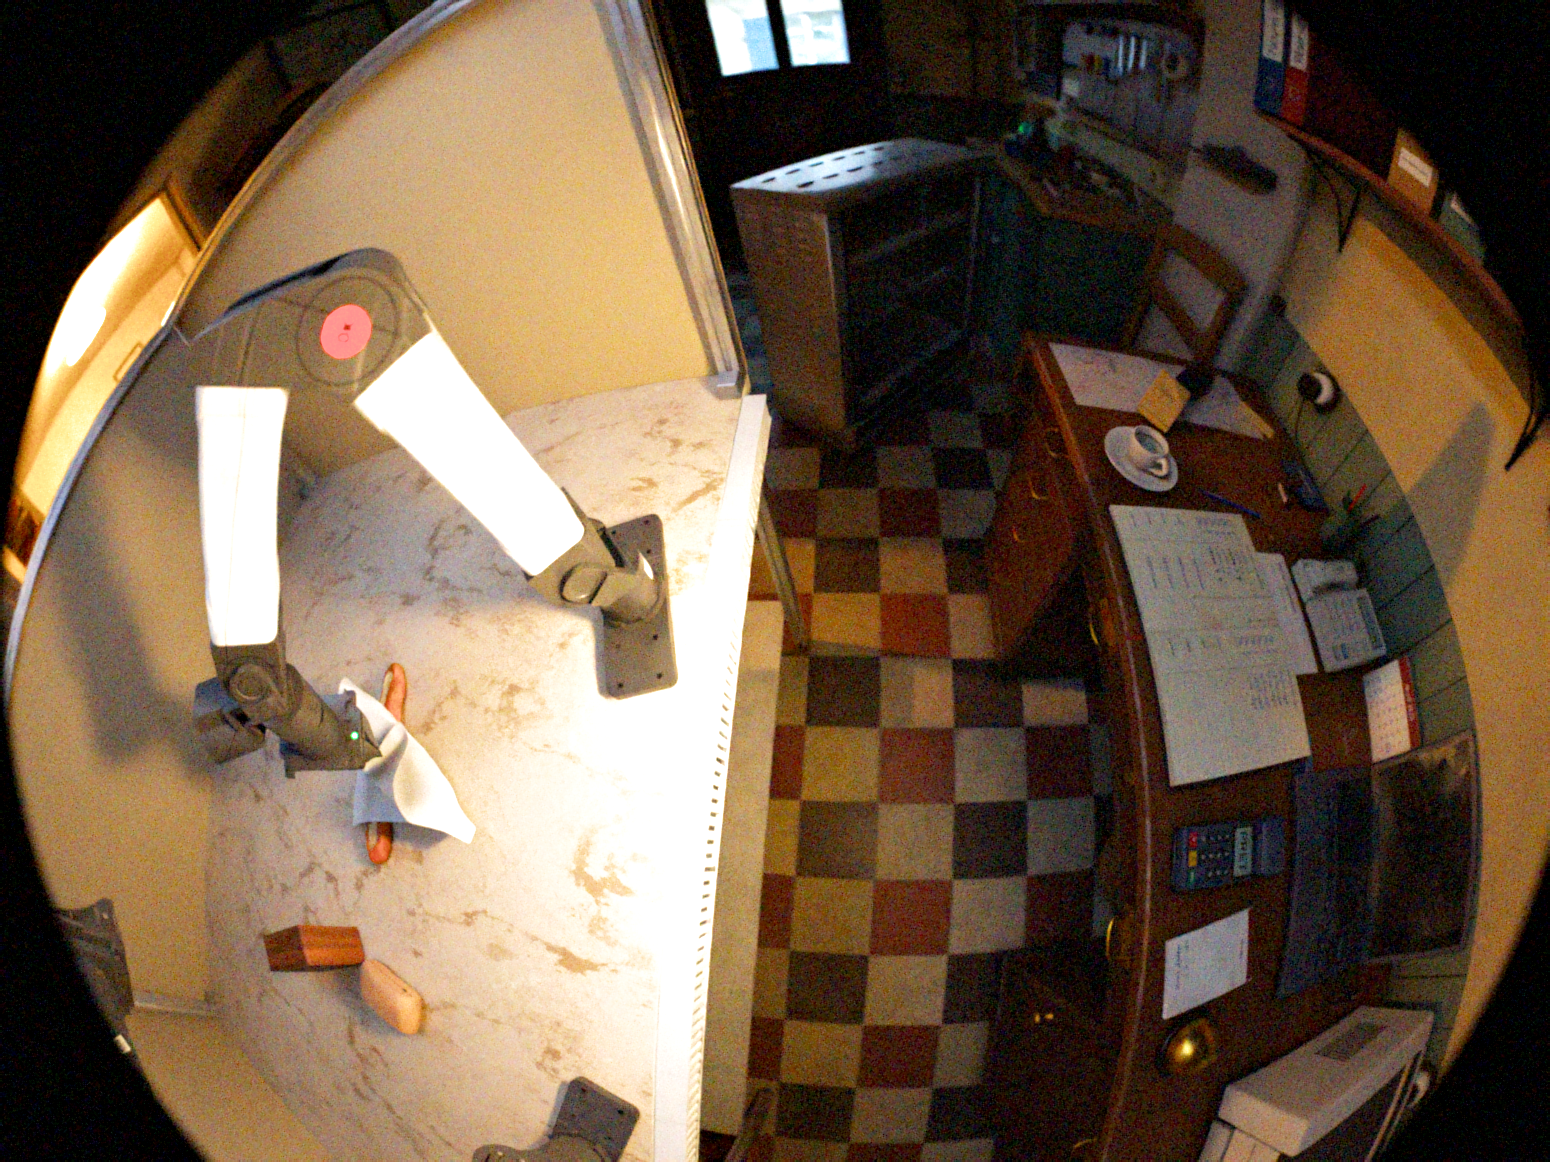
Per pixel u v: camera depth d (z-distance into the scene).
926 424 1.731
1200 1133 0.230
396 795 0.406
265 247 0.266
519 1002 0.336
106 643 0.236
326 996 0.325
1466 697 0.206
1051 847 1.100
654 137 0.305
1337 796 0.371
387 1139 0.229
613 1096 0.289
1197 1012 0.328
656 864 0.387
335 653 0.548
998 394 1.765
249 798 0.465
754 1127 0.716
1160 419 0.667
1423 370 0.215
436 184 0.312
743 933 0.926
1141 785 0.480
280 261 0.304
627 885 0.381
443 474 0.245
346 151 0.211
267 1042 0.264
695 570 0.503
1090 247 0.994
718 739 0.439
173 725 0.408
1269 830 0.365
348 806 0.441
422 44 0.128
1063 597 0.888
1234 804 0.432
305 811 0.444
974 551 1.484
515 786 0.431
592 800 0.417
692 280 0.471
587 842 0.401
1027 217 1.104
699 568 0.503
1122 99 0.690
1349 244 0.262
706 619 0.481
